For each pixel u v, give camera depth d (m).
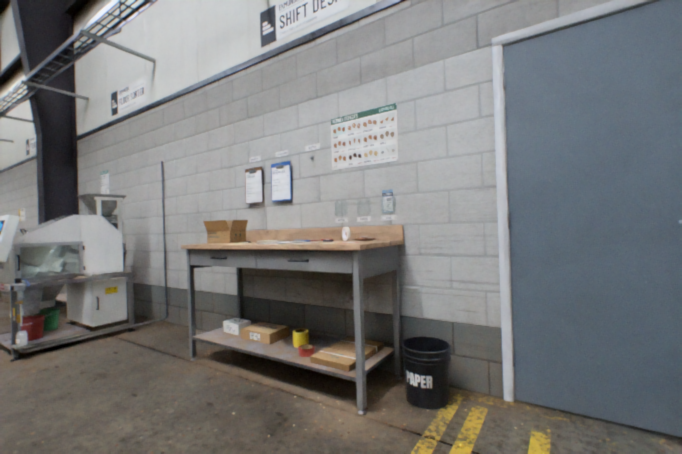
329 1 2.638
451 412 1.870
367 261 1.953
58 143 5.248
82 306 3.553
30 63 4.997
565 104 1.809
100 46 4.851
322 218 2.713
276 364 2.625
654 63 1.612
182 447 1.640
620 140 1.686
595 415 1.758
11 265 3.049
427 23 2.215
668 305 1.598
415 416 1.843
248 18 3.149
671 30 1.578
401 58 2.320
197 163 3.622
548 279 1.864
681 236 1.570
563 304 1.828
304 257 2.083
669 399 1.601
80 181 5.310
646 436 1.609
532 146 1.897
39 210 5.084
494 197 2.009
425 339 2.159
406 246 2.320
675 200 1.580
